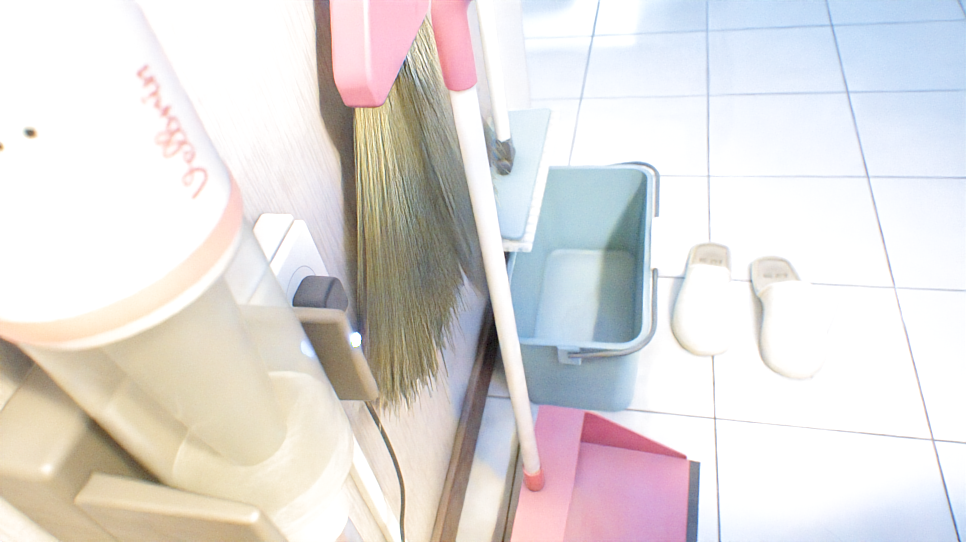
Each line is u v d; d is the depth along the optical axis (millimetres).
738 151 1570
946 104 1577
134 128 189
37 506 298
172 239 209
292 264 500
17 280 193
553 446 1037
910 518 997
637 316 1190
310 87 588
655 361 1226
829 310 1250
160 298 213
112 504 281
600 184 1306
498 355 1281
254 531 272
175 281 214
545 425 1063
